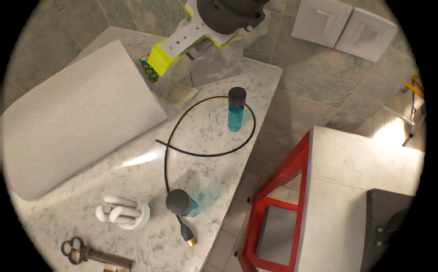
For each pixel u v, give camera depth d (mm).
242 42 364
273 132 693
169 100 409
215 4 167
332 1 269
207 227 284
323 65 383
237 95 275
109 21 567
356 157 286
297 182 1162
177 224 289
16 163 248
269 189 672
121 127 312
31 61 400
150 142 363
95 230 288
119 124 307
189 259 263
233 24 177
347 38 304
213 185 316
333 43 324
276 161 893
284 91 500
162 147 356
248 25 181
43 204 310
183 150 350
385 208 230
